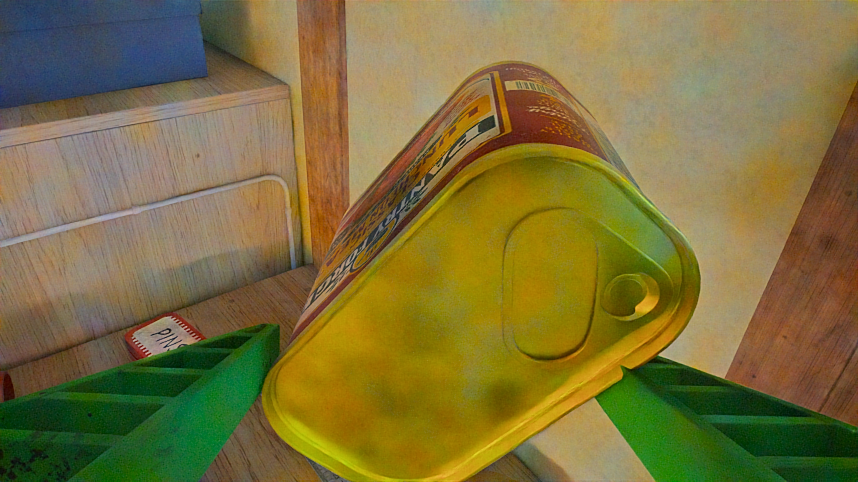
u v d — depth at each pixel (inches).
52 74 23.73
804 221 10.50
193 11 26.41
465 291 4.37
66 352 24.82
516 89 5.23
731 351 12.87
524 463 21.12
